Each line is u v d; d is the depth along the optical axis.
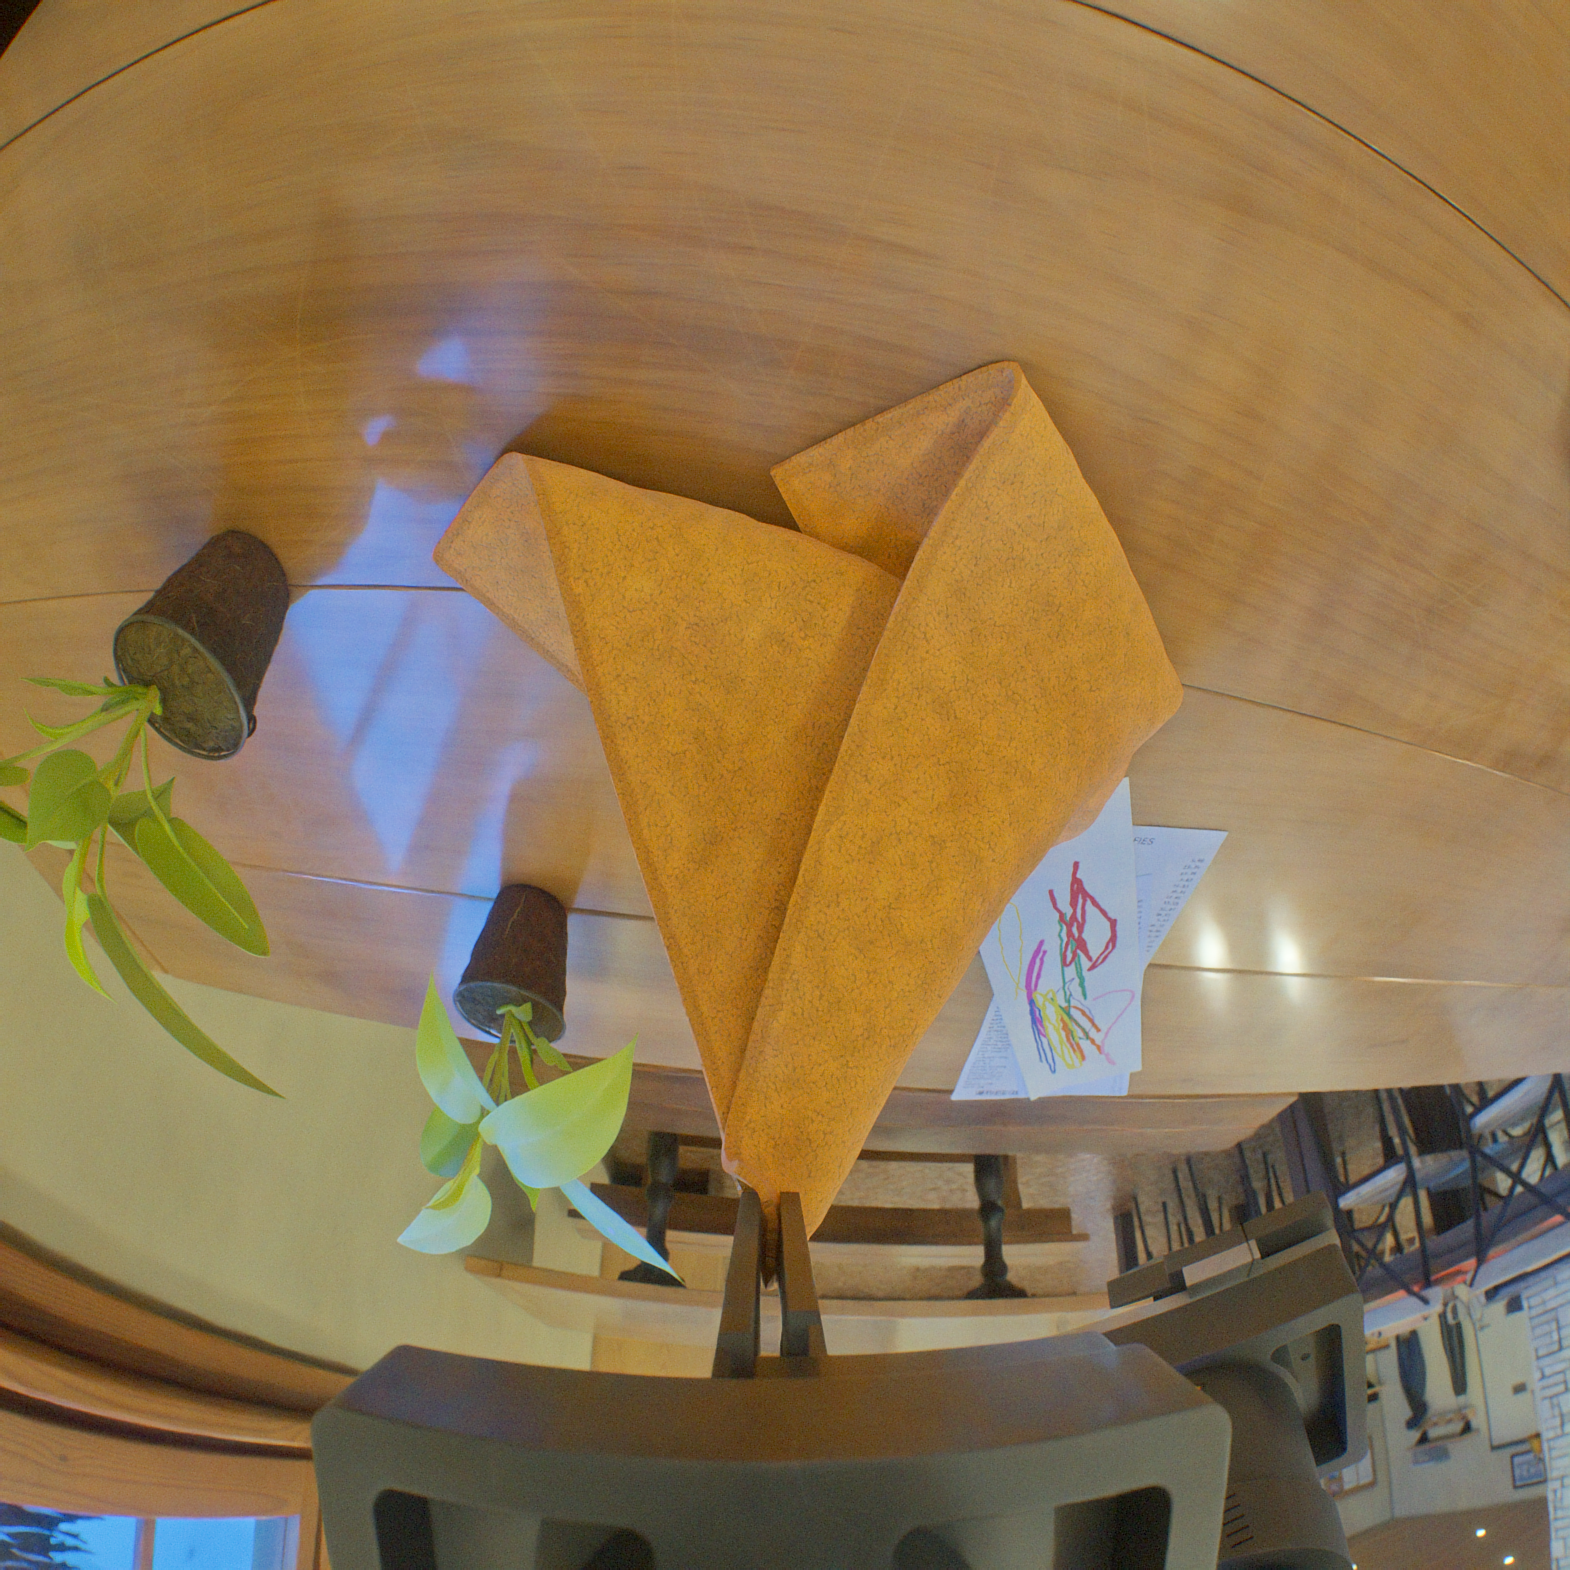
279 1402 0.630
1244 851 0.293
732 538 0.181
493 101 0.116
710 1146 2.370
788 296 0.153
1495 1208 1.517
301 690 0.237
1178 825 0.283
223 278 0.131
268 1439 0.533
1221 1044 0.430
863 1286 5.268
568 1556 0.069
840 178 0.134
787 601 0.185
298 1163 0.763
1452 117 0.097
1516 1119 1.639
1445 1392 4.945
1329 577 0.196
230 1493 0.499
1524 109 0.087
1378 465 0.167
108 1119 0.442
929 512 0.191
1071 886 0.310
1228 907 0.323
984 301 0.152
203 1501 0.453
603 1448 0.061
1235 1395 0.155
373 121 0.114
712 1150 2.378
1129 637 0.189
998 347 0.160
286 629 0.217
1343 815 0.274
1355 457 0.167
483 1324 1.445
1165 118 0.117
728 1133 0.170
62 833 0.124
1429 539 0.180
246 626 0.180
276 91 0.102
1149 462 0.178
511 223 0.137
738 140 0.128
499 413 0.171
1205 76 0.108
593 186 0.133
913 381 0.168
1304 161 0.116
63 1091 0.389
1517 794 0.257
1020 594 0.180
